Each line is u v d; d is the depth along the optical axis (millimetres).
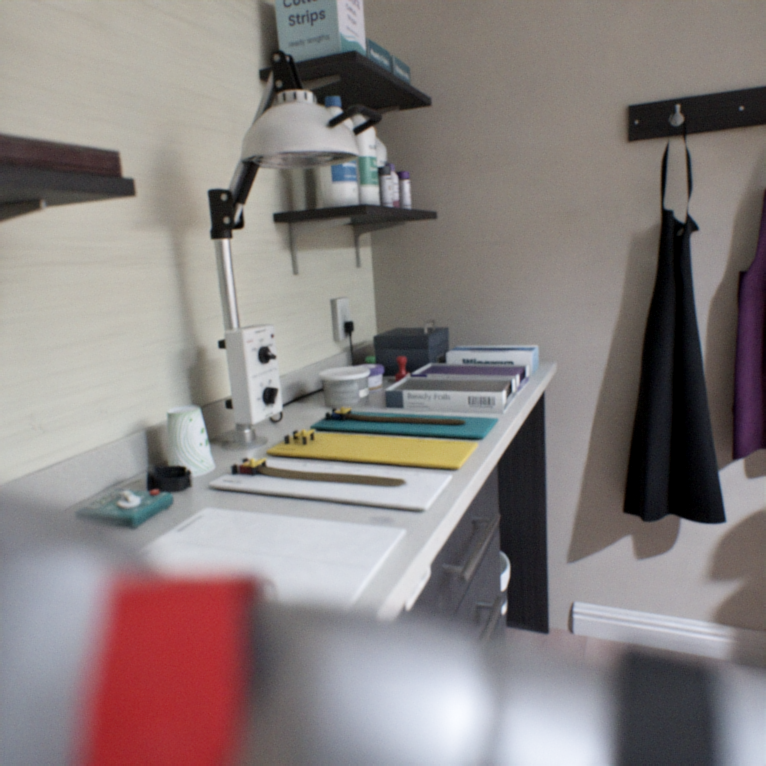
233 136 1312
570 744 129
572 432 1846
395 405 1366
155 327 1109
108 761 131
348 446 1092
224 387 1294
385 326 2010
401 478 910
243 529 787
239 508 879
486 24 1710
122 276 1038
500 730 129
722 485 1716
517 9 1672
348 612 153
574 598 1950
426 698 132
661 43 1562
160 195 1117
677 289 1591
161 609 136
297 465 1010
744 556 1732
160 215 1117
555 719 133
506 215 1793
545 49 1666
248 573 160
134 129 1058
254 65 1378
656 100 1591
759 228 1561
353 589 629
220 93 1270
